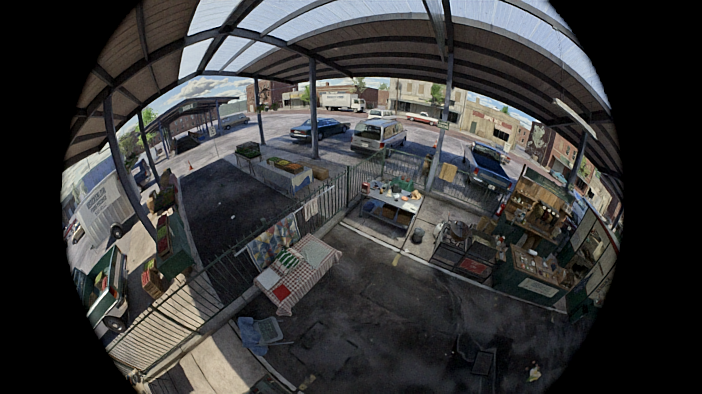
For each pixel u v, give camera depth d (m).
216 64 4.544
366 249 3.389
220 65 4.820
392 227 3.935
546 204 1.916
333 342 1.826
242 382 0.983
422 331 1.858
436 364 1.310
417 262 3.046
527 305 1.438
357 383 1.252
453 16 1.353
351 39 3.700
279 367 1.378
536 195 2.192
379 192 3.809
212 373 0.897
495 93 3.824
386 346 1.737
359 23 2.541
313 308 2.302
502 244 2.157
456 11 1.173
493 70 2.468
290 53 4.939
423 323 1.975
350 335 1.928
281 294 1.816
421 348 1.612
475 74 3.382
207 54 3.279
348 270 2.962
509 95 3.232
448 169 4.327
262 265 2.161
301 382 1.224
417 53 3.683
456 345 1.484
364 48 4.247
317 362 1.534
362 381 1.276
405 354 1.578
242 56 4.491
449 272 2.743
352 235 3.727
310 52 4.704
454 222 2.723
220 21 1.630
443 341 1.619
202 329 1.437
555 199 1.713
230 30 2.198
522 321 1.219
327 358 1.599
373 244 3.501
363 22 2.473
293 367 1.419
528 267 1.513
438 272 2.785
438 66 4.093
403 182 4.761
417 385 1.083
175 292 1.077
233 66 5.416
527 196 2.304
